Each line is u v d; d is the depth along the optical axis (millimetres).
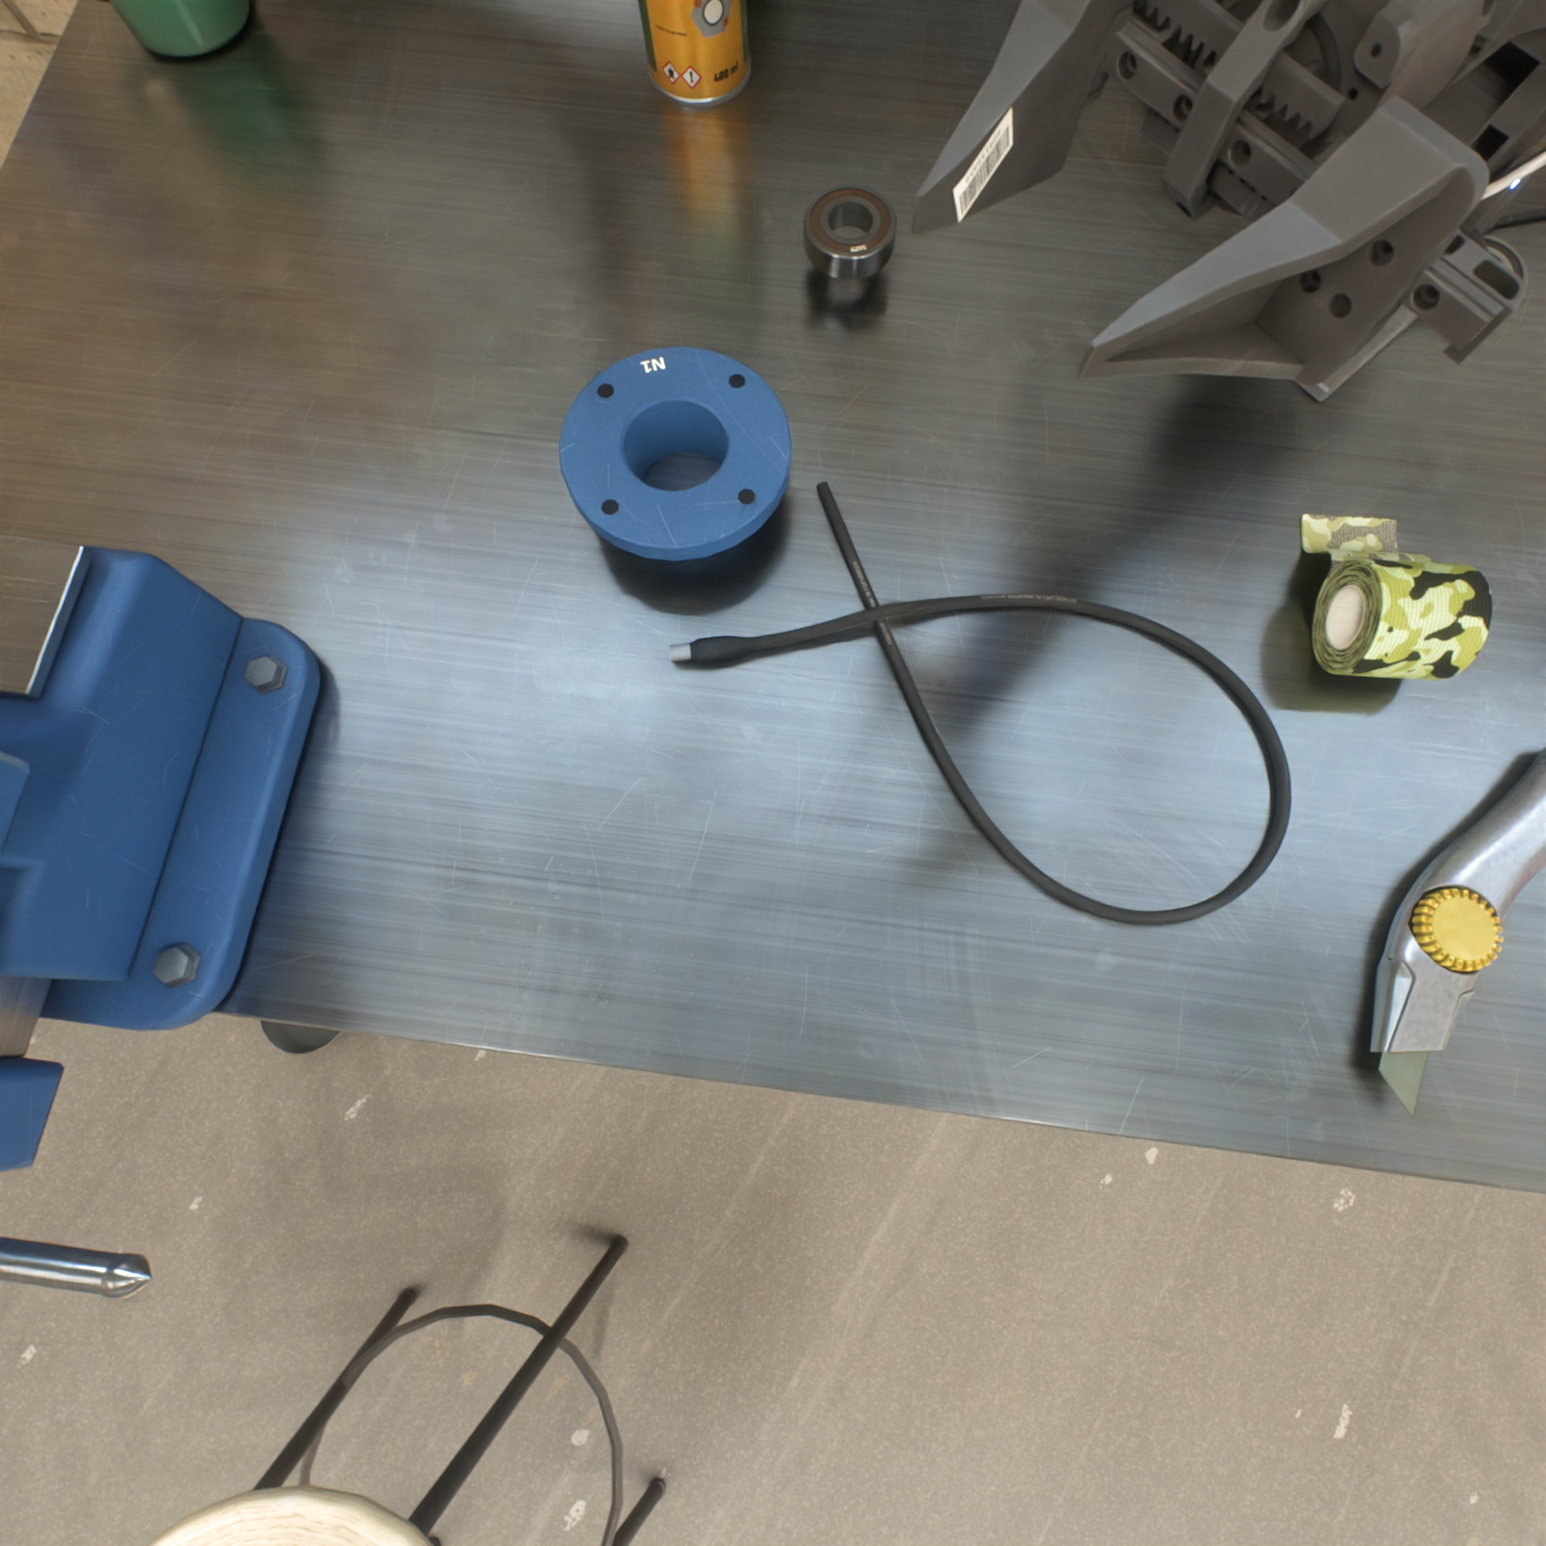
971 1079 388
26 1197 1204
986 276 499
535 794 421
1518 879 390
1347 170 189
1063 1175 1212
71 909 344
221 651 409
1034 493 464
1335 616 429
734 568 452
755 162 520
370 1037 1258
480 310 493
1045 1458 1126
